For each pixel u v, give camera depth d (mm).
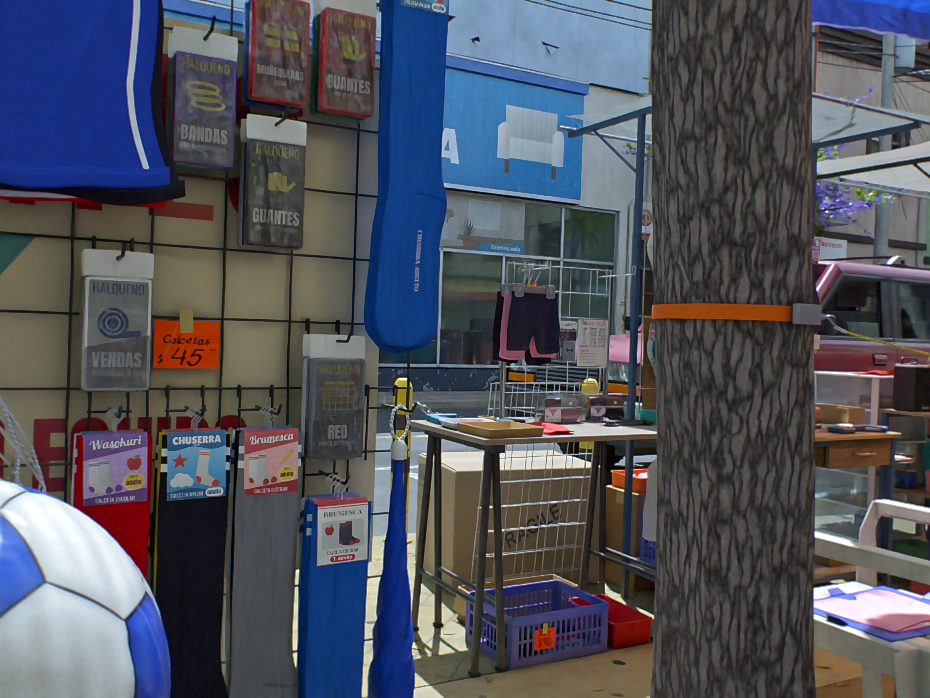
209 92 1123
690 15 1635
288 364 1270
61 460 1135
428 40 1243
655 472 3326
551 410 3165
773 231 1632
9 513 382
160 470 1099
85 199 1028
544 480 3467
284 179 1175
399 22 1219
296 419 1290
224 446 1135
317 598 1183
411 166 1234
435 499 3097
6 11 930
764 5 1591
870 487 3993
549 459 3883
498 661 2732
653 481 3335
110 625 378
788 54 1606
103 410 1136
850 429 3542
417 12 1232
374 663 1256
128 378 1084
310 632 1181
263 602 1168
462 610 3162
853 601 2204
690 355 1712
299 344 1289
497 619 2730
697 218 1666
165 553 1103
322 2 1205
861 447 3549
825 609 2127
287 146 1176
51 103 951
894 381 3884
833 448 3464
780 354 1661
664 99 1734
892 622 2039
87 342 1061
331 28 1201
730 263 1641
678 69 1674
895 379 3880
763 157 1619
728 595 1700
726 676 1707
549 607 3213
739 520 1685
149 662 396
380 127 1246
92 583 382
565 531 3530
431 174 1249
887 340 6349
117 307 1076
